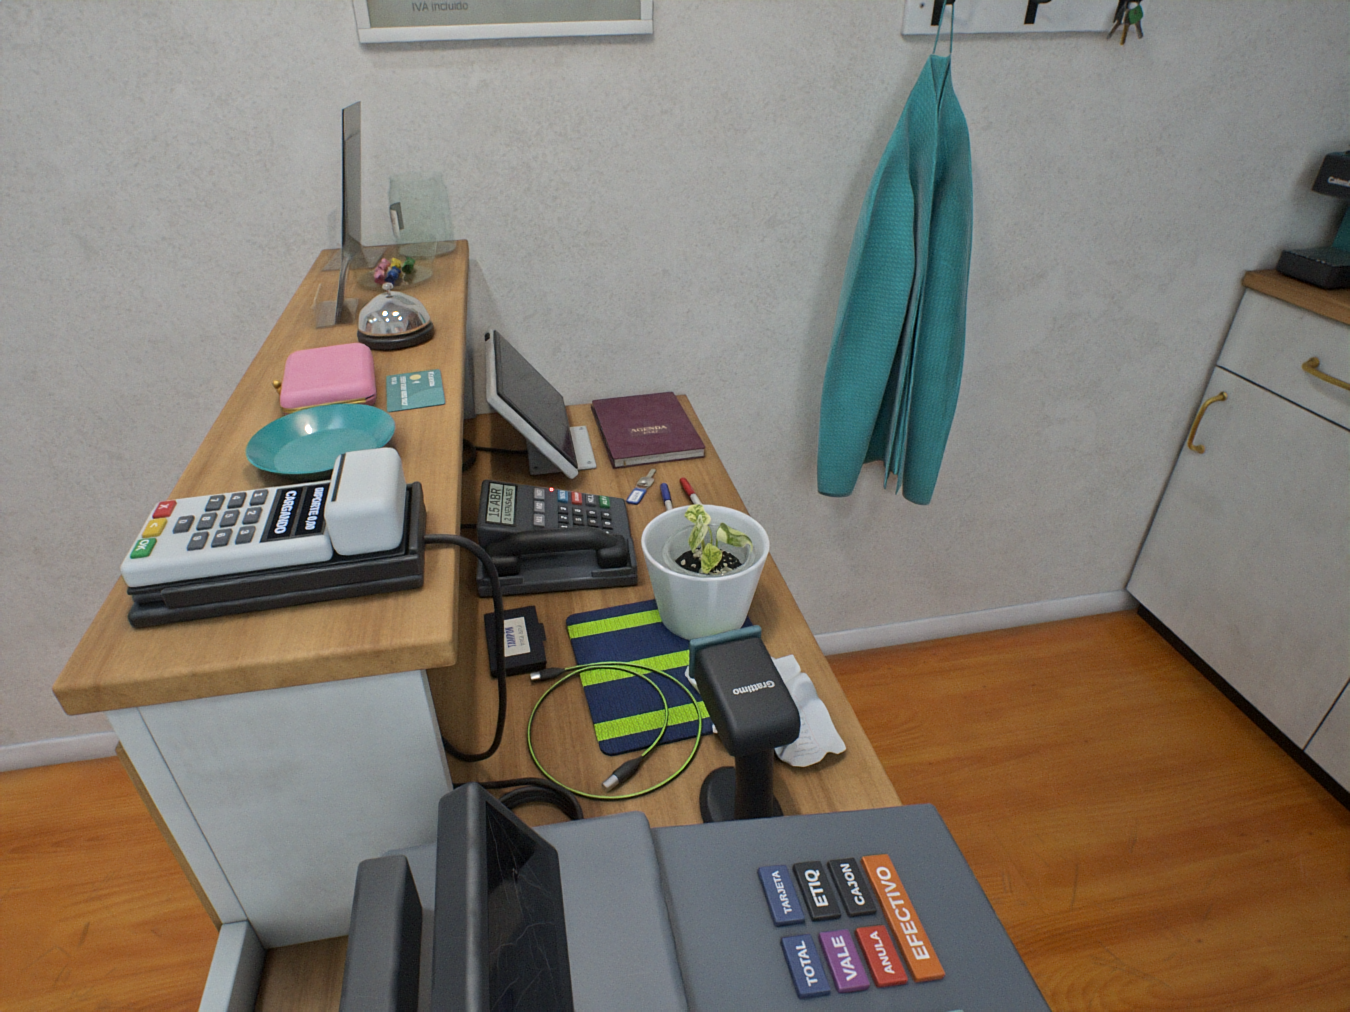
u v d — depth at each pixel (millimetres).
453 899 391
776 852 529
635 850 493
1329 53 1348
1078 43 1265
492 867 413
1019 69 1271
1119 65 1296
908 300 1368
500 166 1211
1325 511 1449
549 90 1167
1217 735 1682
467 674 865
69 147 1093
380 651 462
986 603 1931
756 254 1359
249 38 1065
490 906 393
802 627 920
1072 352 1584
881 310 1345
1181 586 1799
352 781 530
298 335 895
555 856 485
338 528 477
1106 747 1662
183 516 500
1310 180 1473
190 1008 1253
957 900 513
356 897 411
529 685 850
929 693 1803
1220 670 1716
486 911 388
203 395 1314
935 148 1218
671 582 840
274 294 1250
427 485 612
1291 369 1484
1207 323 1606
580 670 856
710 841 530
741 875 511
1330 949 1301
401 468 534
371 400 717
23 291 1179
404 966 393
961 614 1928
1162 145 1384
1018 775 1607
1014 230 1420
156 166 1125
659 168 1255
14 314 1194
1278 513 1542
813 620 1853
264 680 458
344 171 1063
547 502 1074
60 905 1401
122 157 1111
